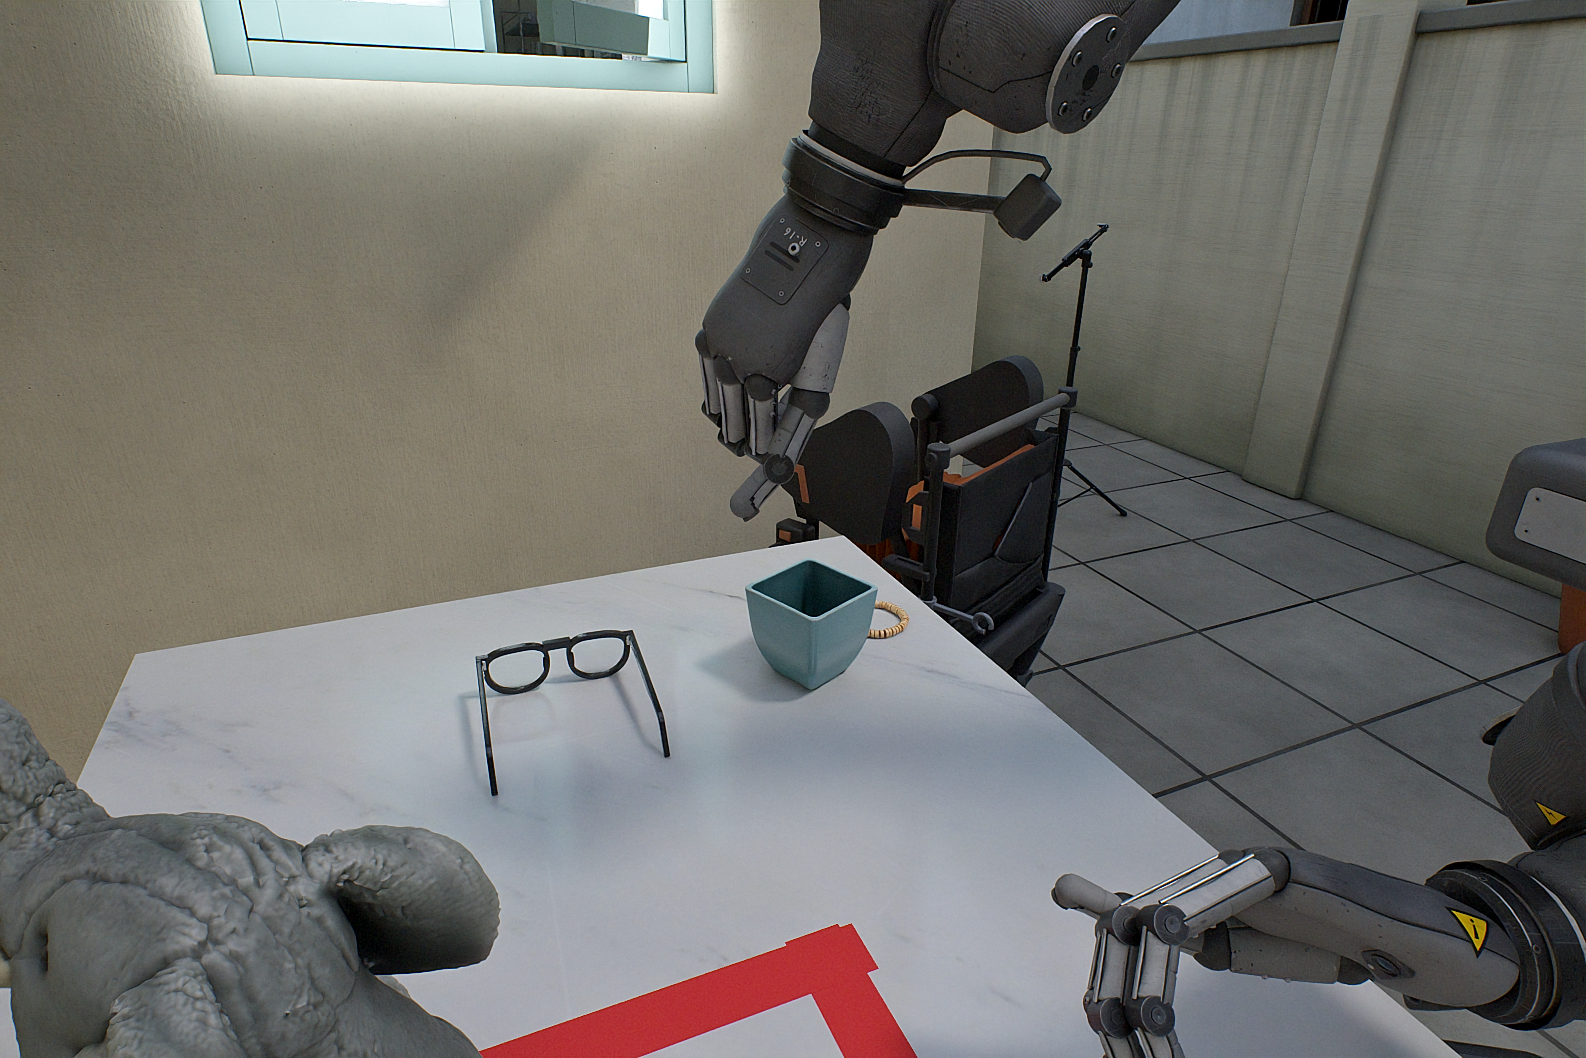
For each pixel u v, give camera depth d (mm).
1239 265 3353
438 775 688
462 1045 389
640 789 677
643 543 1916
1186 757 1864
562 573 1865
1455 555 2799
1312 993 521
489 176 1540
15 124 1269
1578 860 385
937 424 1691
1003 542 1442
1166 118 3558
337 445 1596
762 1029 495
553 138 1560
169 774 684
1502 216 2546
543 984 519
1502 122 2513
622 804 661
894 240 1900
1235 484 3395
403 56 1444
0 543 1443
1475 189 2599
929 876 600
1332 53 2919
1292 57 3045
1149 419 3872
